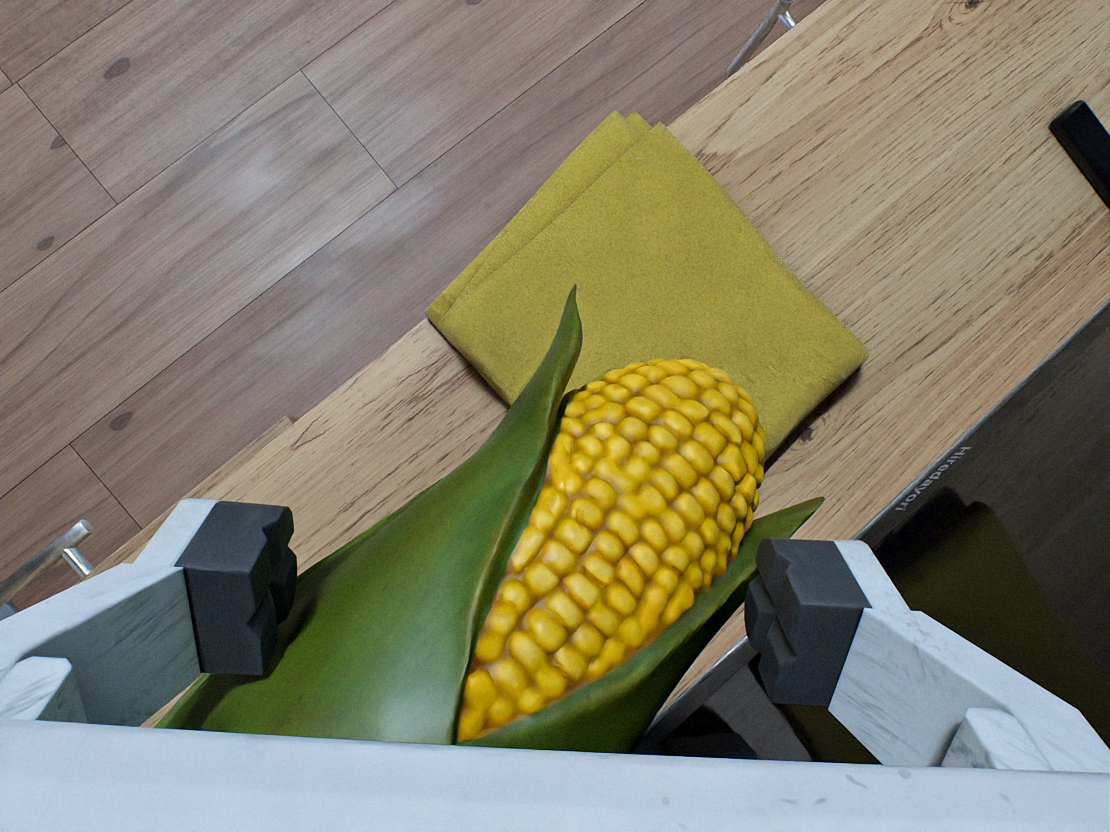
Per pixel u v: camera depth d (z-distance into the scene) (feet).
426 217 3.131
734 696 1.139
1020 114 1.584
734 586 0.379
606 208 1.395
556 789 0.193
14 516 2.904
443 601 0.326
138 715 0.302
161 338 2.991
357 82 3.117
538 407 0.377
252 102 3.064
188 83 3.037
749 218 1.505
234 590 0.308
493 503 0.349
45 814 0.174
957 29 1.574
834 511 1.505
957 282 1.553
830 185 1.528
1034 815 0.196
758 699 1.087
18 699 0.232
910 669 0.298
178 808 0.179
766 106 1.518
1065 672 0.746
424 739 0.300
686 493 0.368
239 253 3.038
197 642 0.321
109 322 2.970
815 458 1.504
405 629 0.322
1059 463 1.055
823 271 1.519
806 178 1.522
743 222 1.421
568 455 0.370
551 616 0.329
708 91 3.293
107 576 0.291
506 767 0.200
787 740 0.963
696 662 1.461
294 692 0.320
